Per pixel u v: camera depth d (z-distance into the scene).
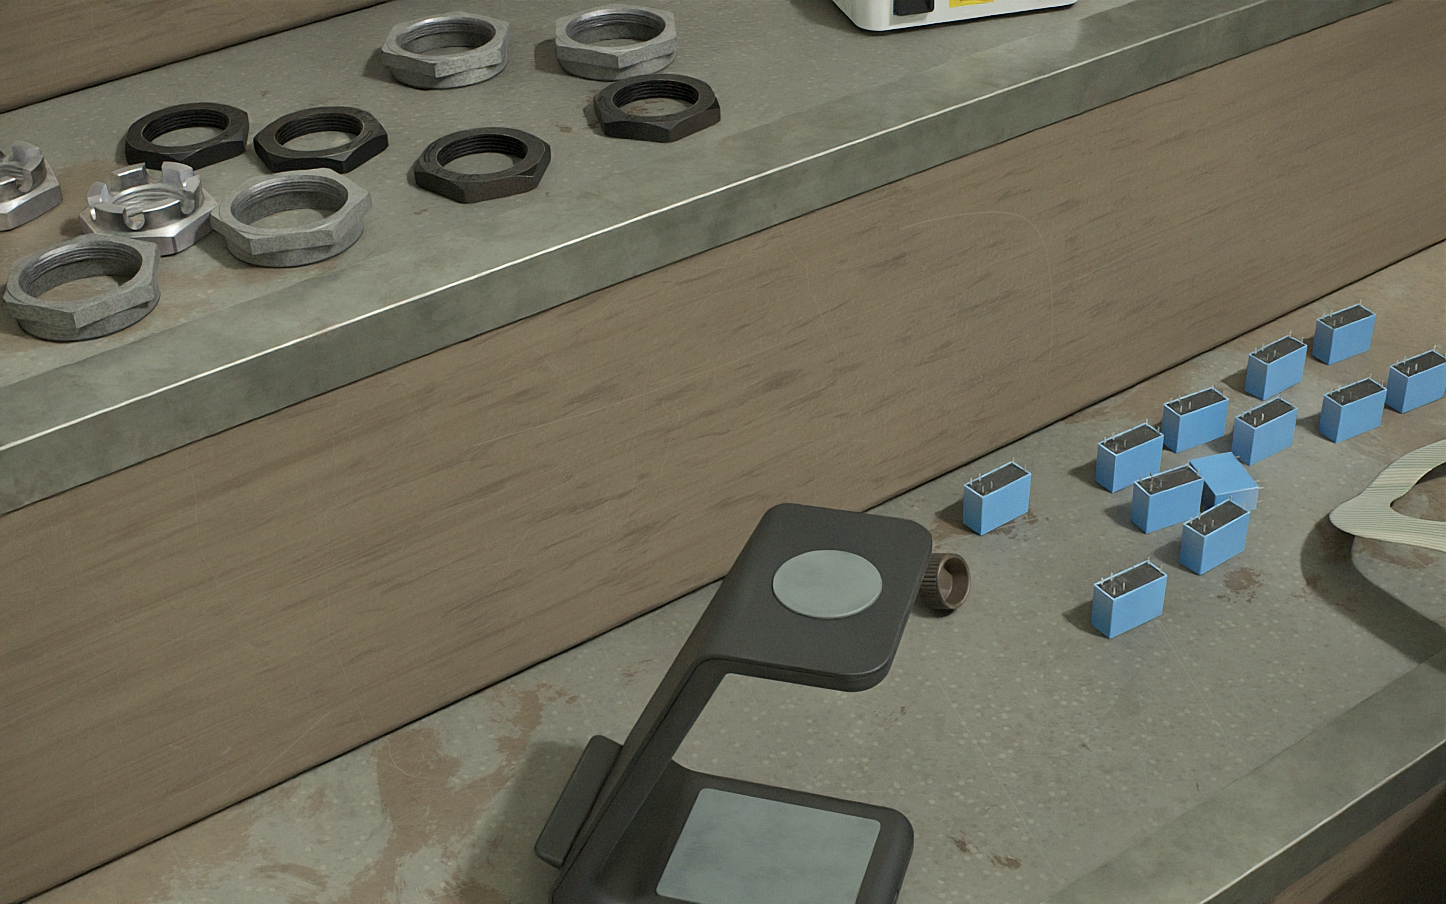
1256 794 0.734
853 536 0.642
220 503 0.678
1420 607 0.822
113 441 0.640
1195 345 0.976
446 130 0.799
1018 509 0.881
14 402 0.638
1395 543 0.858
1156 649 0.806
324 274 0.701
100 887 0.715
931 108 0.798
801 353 0.814
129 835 0.719
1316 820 0.721
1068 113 0.841
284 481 0.690
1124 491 0.897
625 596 0.817
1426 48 0.981
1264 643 0.807
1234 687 0.785
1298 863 0.723
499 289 0.705
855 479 0.869
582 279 0.726
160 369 0.652
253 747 0.736
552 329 0.730
